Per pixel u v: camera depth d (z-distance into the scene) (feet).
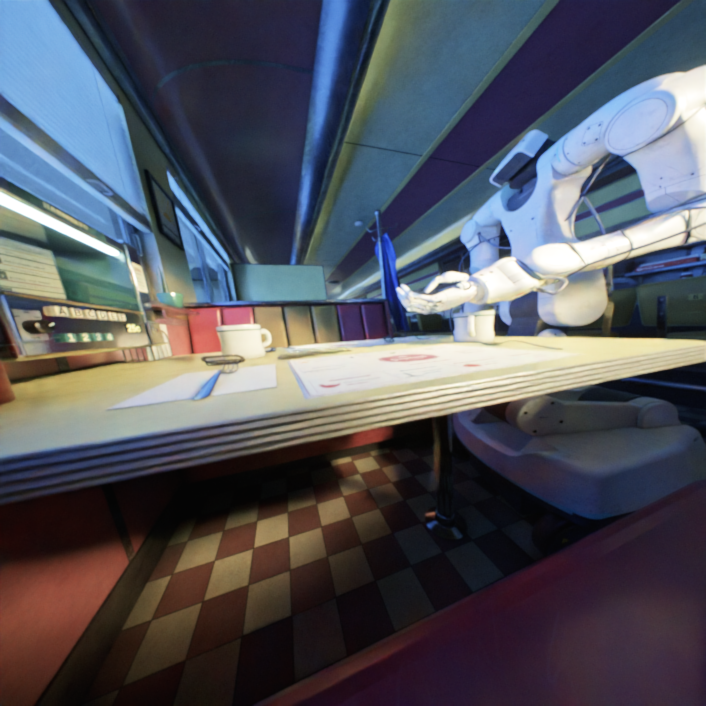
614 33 4.172
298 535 2.243
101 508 1.611
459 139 6.373
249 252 11.537
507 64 4.569
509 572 1.799
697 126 1.197
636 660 0.570
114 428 0.439
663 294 3.431
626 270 8.764
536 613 0.672
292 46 3.706
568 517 1.679
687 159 1.287
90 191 2.113
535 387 0.699
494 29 4.002
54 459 0.368
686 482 1.715
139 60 3.121
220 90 4.092
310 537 2.213
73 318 1.033
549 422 2.086
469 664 0.580
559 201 1.830
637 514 0.999
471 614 0.682
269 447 0.476
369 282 25.550
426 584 1.752
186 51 3.406
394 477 3.014
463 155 6.996
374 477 3.039
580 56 4.510
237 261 9.687
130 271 1.534
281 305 4.099
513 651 0.598
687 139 1.235
